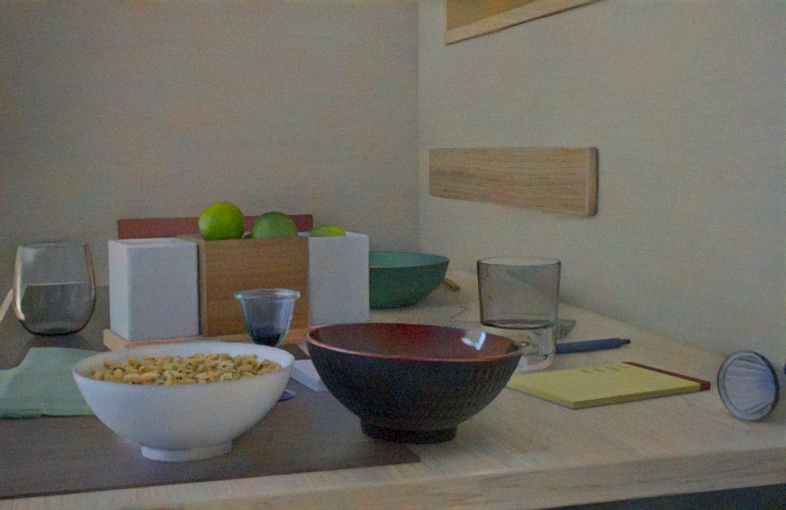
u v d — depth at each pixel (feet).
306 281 3.762
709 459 2.435
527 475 2.311
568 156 4.916
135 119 6.783
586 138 4.865
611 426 2.650
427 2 7.044
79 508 2.062
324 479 2.235
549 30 5.217
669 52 4.155
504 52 5.782
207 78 6.888
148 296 3.529
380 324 2.796
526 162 5.387
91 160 6.728
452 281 5.295
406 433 2.456
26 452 2.415
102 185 6.759
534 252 5.470
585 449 2.448
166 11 6.784
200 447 2.317
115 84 6.732
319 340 2.638
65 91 6.653
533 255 5.484
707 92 3.909
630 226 4.494
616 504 2.549
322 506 2.188
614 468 2.369
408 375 2.316
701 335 3.994
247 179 7.011
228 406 2.231
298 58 7.041
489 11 5.843
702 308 3.983
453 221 6.669
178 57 6.827
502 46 5.807
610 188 4.656
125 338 3.543
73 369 2.336
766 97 3.572
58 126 6.658
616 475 2.371
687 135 4.048
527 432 2.598
